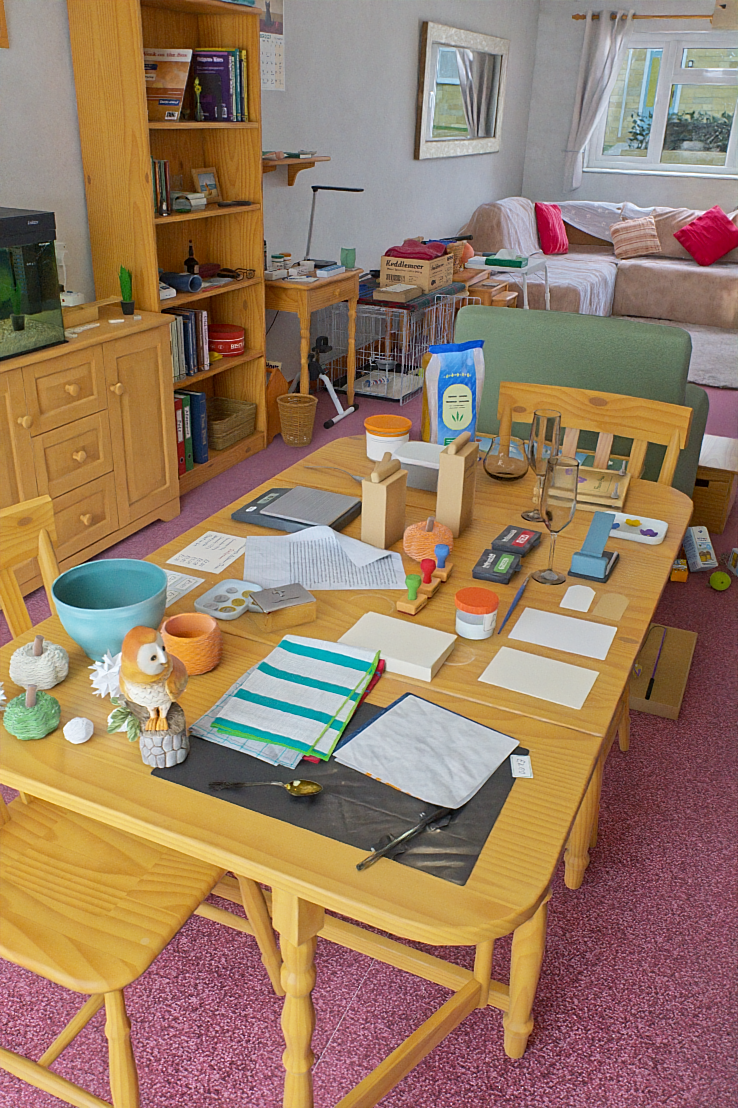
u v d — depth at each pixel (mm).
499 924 949
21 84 3096
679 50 7583
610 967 1815
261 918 1621
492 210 6707
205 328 3832
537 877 1004
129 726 1118
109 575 1425
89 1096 1377
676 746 2450
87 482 3172
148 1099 1552
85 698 1275
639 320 7284
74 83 3303
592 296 6636
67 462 3054
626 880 2019
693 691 2686
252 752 1173
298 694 1272
